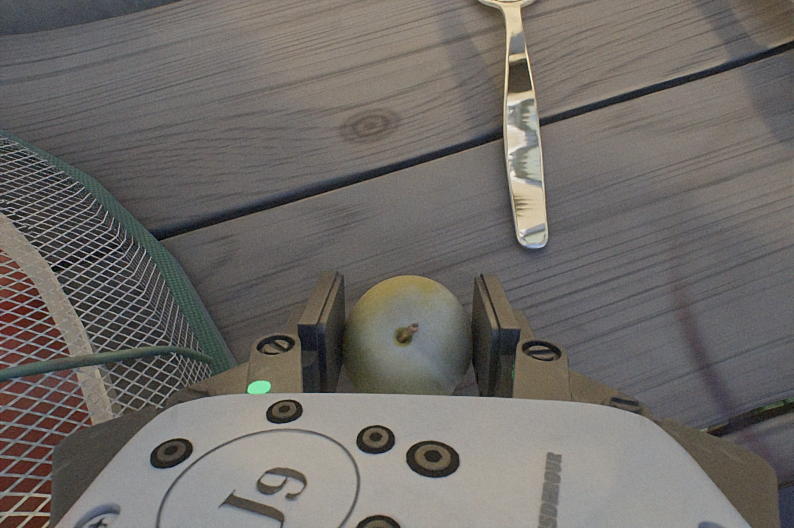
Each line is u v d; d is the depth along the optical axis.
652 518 0.065
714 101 0.228
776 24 0.246
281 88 0.238
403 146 0.222
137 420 0.106
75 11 0.275
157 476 0.071
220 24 0.256
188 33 0.254
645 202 0.207
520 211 0.202
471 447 0.076
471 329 0.167
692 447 0.099
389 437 0.077
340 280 0.155
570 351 0.182
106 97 0.238
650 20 0.251
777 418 0.173
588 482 0.070
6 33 0.277
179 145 0.225
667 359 0.180
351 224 0.206
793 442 0.169
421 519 0.062
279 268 0.198
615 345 0.183
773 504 0.088
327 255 0.200
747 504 0.087
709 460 0.096
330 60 0.244
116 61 0.247
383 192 0.212
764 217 0.203
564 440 0.079
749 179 0.210
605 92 0.232
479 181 0.213
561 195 0.209
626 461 0.075
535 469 0.072
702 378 0.177
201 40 0.252
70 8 0.274
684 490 0.070
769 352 0.180
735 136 0.220
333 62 0.244
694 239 0.199
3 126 0.232
